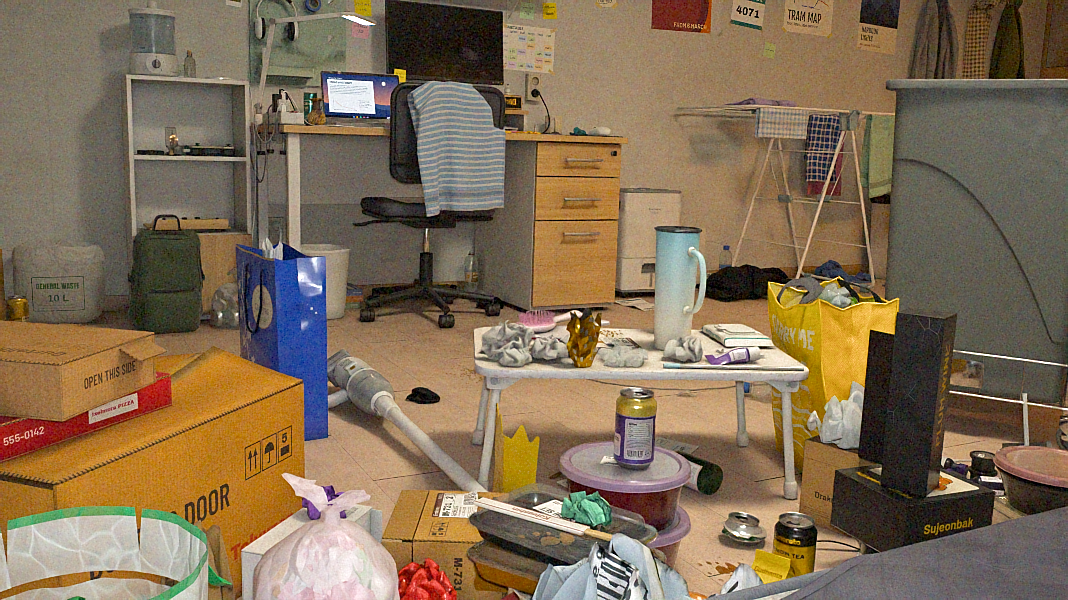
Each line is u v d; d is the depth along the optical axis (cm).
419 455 206.4
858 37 515.4
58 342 119.8
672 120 467.8
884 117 464.1
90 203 352.7
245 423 138.0
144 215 360.4
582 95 442.1
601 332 212.6
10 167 338.5
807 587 91.9
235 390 143.7
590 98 444.3
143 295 319.3
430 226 356.4
